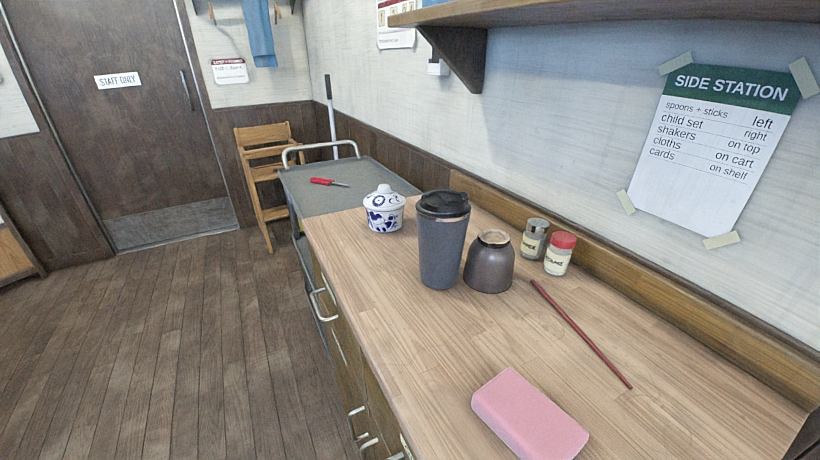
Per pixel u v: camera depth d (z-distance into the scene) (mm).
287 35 2052
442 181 1012
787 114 311
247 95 2119
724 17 319
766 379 371
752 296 385
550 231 648
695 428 334
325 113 2106
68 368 1374
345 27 1416
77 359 1420
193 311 1723
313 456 1094
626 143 488
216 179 2337
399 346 445
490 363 419
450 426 347
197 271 2047
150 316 1684
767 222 355
